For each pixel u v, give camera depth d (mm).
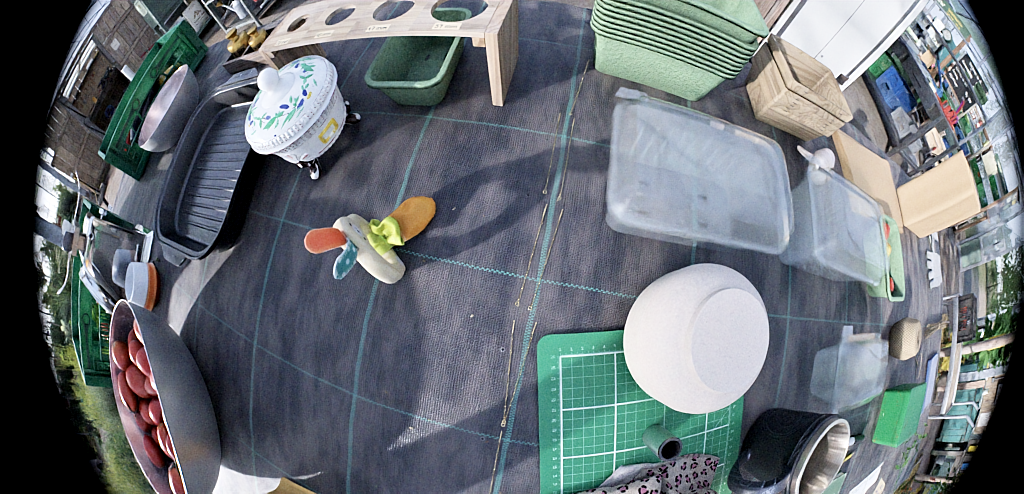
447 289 271
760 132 333
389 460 224
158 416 125
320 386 239
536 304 269
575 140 314
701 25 217
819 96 238
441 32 225
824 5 718
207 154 302
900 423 151
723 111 338
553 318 267
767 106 302
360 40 359
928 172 225
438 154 306
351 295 265
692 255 285
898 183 343
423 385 247
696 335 171
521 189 298
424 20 228
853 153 323
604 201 297
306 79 213
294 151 238
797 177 318
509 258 280
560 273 277
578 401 244
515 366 255
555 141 313
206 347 233
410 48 328
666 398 181
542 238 285
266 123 201
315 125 230
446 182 298
